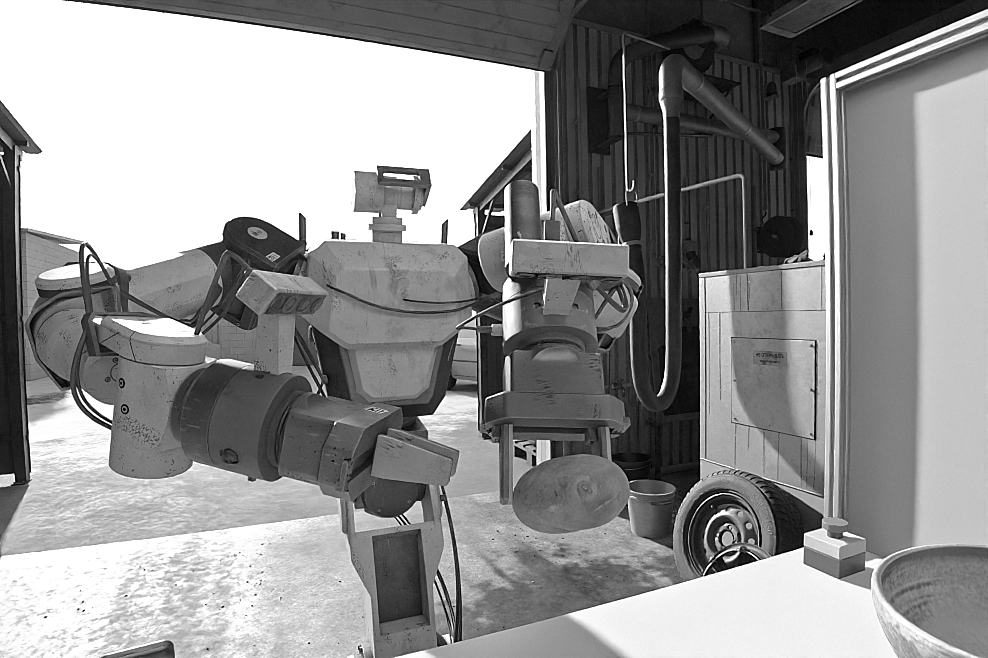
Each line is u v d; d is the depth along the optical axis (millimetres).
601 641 701
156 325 455
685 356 4130
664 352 4052
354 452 373
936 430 829
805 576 855
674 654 667
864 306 935
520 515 417
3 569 2575
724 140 4399
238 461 408
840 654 648
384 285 839
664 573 2548
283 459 395
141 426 419
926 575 681
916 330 855
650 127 4029
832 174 958
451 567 2665
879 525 915
